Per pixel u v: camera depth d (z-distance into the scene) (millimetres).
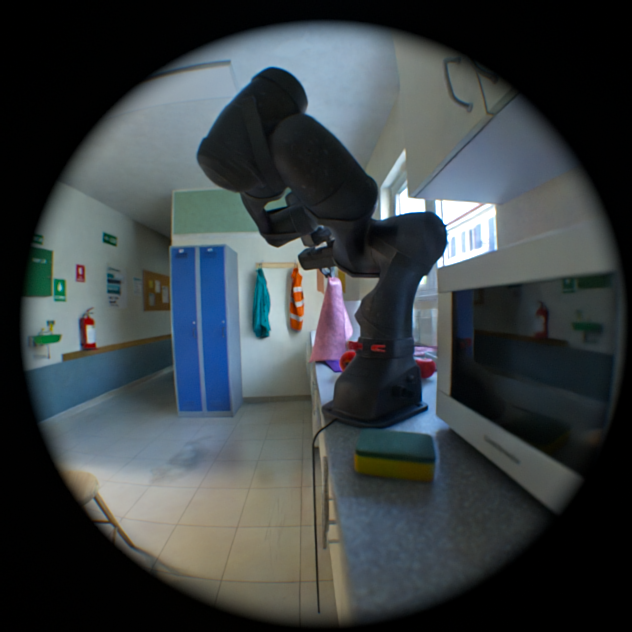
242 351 3138
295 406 3034
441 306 420
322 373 828
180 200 2992
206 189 3006
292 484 1629
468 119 450
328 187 385
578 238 181
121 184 2661
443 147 556
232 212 3043
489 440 299
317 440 2033
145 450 1979
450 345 396
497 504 238
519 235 743
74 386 2631
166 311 4888
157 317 4562
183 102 1555
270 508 1405
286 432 2379
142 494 1443
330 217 434
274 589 904
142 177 2581
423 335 1450
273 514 1358
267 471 1772
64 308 2529
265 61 1331
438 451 354
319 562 1049
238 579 941
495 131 442
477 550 186
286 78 357
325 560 1059
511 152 505
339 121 1938
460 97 461
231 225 3050
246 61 1315
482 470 300
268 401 3184
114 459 1798
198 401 2688
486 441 305
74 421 2391
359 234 501
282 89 361
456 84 464
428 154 631
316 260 953
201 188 2995
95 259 3019
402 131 1618
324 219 436
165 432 2327
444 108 529
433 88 561
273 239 789
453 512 236
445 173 625
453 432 408
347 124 1975
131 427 2387
